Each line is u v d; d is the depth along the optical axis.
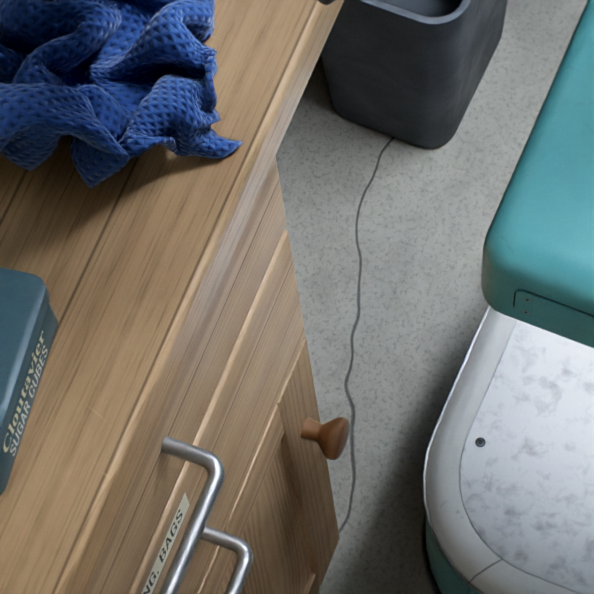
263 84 0.869
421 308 1.775
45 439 0.799
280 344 1.118
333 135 1.866
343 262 1.803
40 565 0.774
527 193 0.920
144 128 0.829
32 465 0.794
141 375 0.809
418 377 1.744
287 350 1.143
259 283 1.016
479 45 1.776
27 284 0.784
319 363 1.758
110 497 0.794
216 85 0.871
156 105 0.829
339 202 1.832
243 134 0.858
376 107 1.809
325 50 1.748
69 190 0.852
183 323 0.822
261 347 1.070
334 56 1.747
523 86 1.874
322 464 1.397
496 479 1.436
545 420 1.454
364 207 1.827
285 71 0.871
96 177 0.832
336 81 1.797
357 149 1.857
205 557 1.100
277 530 1.329
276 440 1.197
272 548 1.332
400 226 1.815
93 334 0.819
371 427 1.726
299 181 1.846
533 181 0.922
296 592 1.499
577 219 0.911
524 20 1.909
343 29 1.687
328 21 0.907
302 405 1.246
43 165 0.859
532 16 1.911
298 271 1.802
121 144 0.826
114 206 0.847
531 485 1.431
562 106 0.940
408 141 1.847
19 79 0.829
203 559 1.096
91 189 0.852
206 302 0.849
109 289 0.828
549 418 1.454
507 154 1.841
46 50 0.836
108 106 0.844
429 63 1.675
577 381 1.466
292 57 0.875
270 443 1.182
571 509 1.420
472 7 1.652
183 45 0.841
